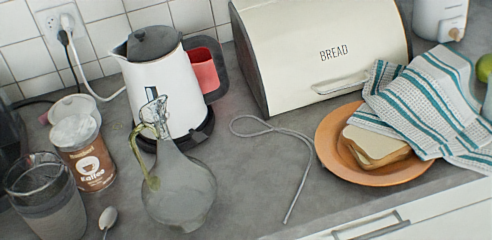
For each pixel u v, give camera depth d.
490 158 0.982
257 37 1.120
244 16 1.151
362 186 0.982
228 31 1.380
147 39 1.036
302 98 1.147
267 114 1.141
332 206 0.959
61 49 1.287
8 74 1.290
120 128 1.205
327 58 1.127
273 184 1.017
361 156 1.010
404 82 1.068
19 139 1.156
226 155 1.093
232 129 1.148
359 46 1.133
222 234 0.950
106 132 1.202
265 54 1.111
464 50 1.227
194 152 1.113
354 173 0.984
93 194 1.068
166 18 1.311
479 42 1.241
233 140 1.122
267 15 1.145
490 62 1.100
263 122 1.142
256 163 1.064
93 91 1.325
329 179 1.006
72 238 0.960
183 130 1.100
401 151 0.995
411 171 0.965
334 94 1.162
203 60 1.283
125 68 1.036
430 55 1.092
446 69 1.052
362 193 0.971
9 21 1.212
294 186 1.006
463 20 1.218
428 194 0.985
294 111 1.160
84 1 1.230
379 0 1.150
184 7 1.306
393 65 1.155
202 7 1.319
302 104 1.155
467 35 1.267
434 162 0.999
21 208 0.880
